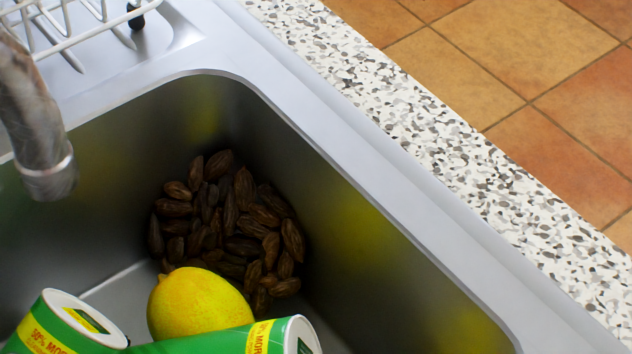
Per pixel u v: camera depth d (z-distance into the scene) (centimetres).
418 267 59.7
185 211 73.6
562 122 195.4
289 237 70.4
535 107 198.4
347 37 71.9
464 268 57.4
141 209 74.5
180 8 73.3
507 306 55.7
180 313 66.4
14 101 35.4
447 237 59.0
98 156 68.0
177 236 74.4
